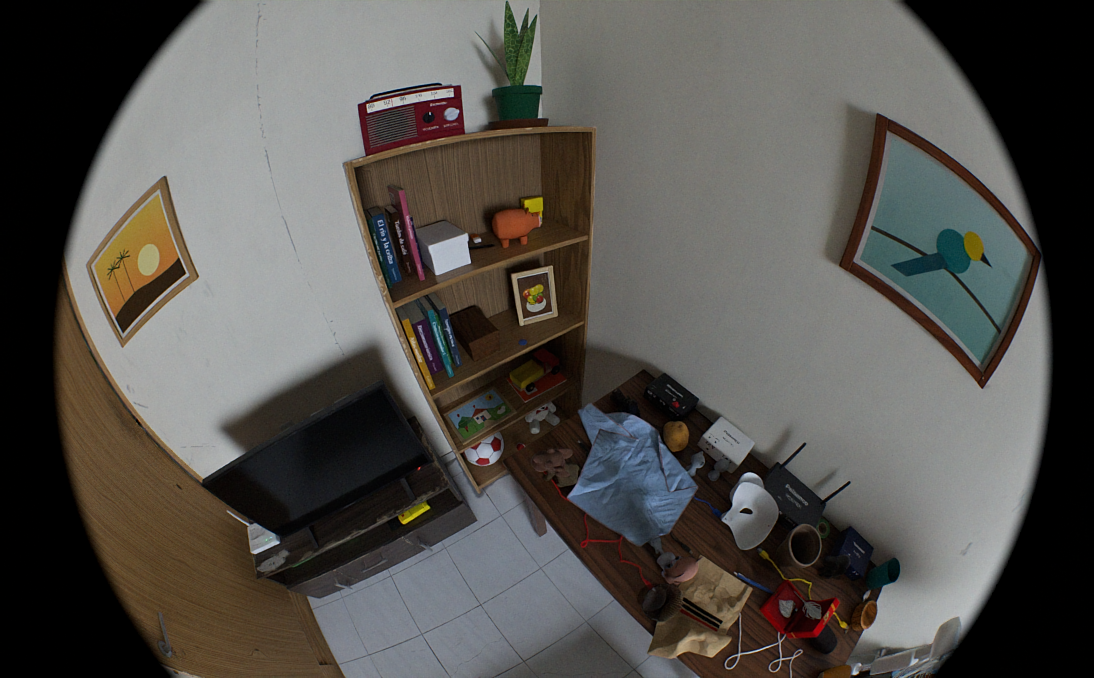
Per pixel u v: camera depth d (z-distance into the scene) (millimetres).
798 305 518
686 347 855
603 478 748
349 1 266
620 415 874
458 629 934
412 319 863
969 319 158
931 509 249
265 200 498
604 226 909
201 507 542
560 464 662
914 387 310
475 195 903
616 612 1001
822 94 251
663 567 552
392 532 1000
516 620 986
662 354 953
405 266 764
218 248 453
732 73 365
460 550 1226
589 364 1352
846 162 294
